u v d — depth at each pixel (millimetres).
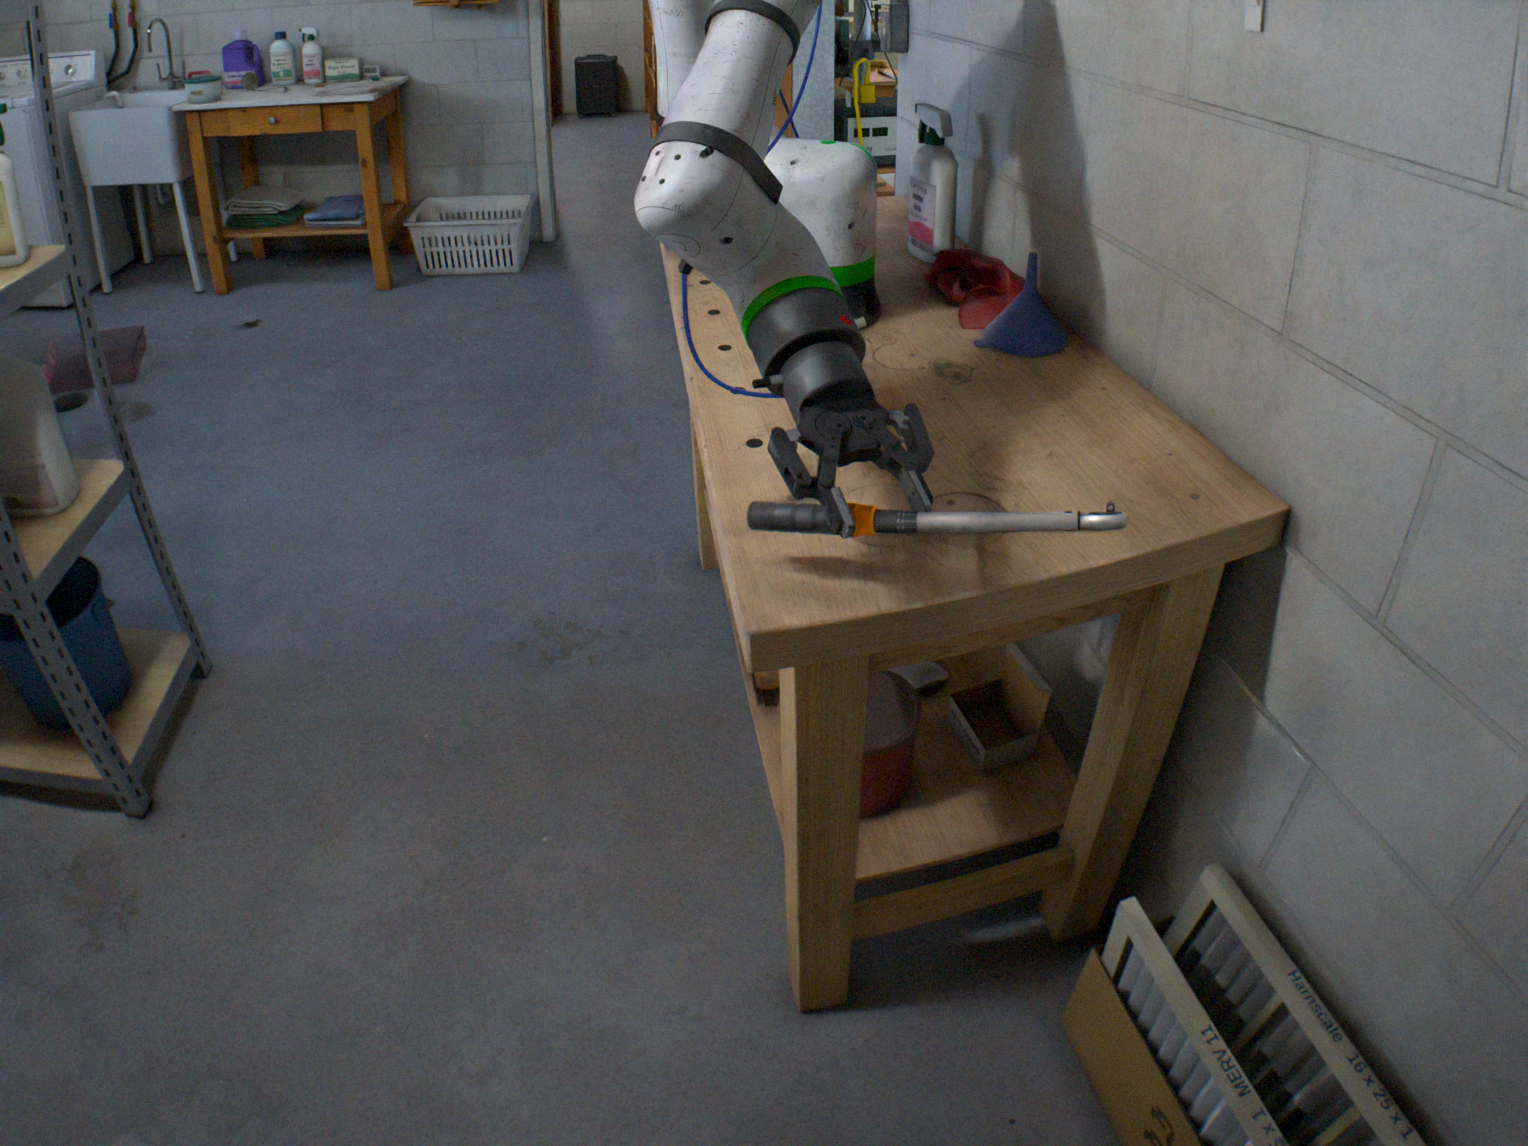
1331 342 683
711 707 1406
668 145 757
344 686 1348
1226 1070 474
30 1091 485
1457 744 486
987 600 645
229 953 765
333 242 3834
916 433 696
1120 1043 642
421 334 2981
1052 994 825
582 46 7408
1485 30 518
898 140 1892
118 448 1169
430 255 3542
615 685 1447
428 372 2693
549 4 7198
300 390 2490
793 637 608
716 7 859
